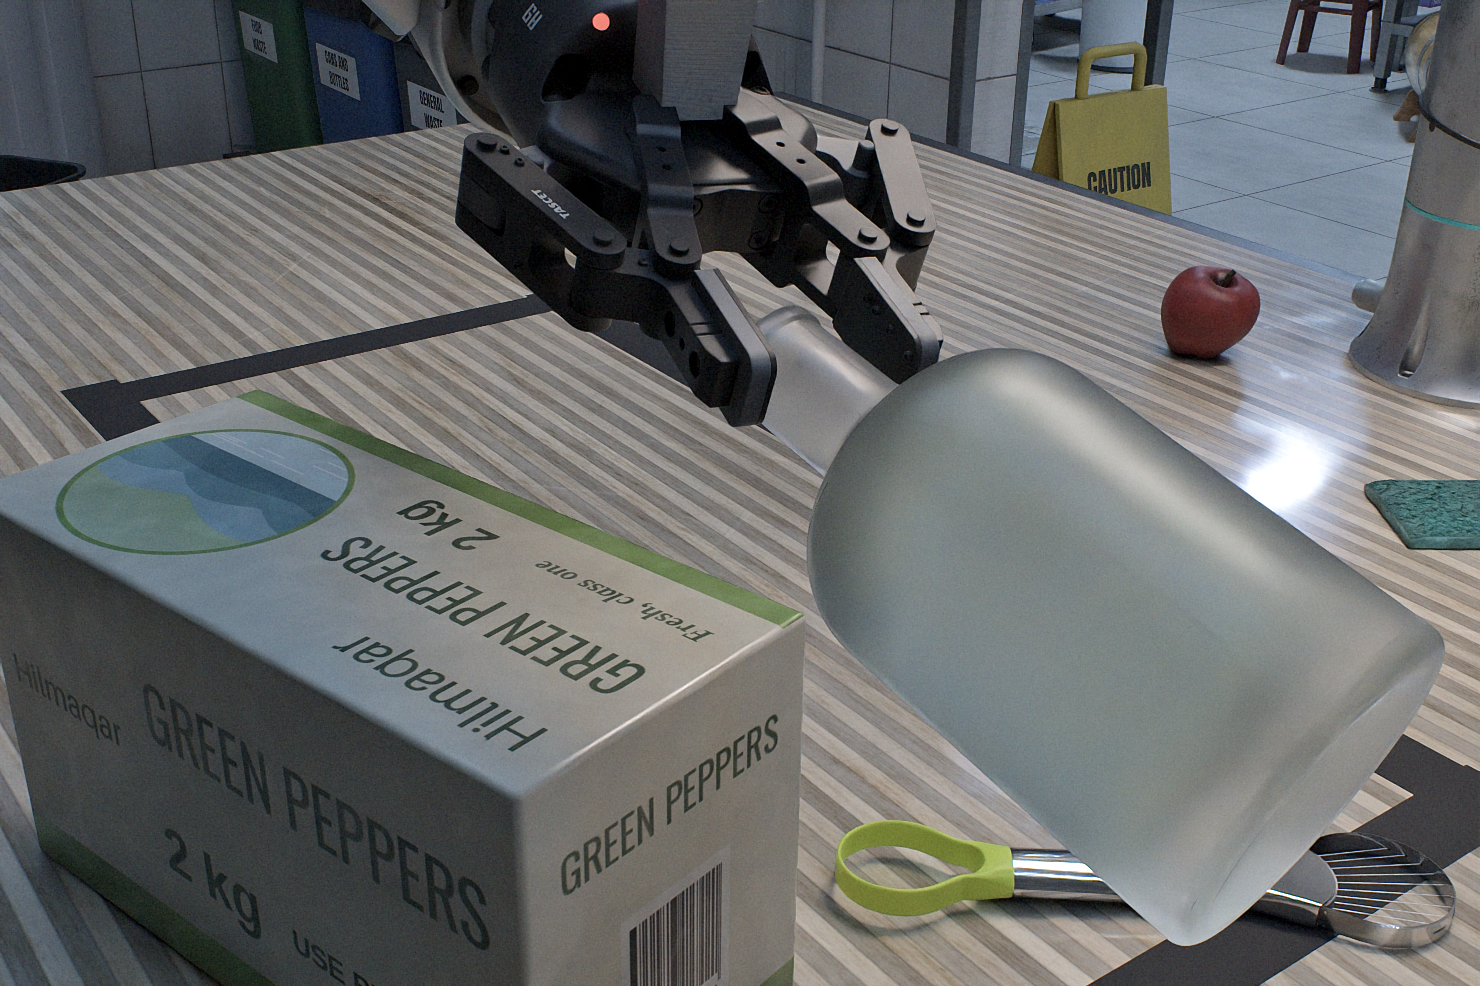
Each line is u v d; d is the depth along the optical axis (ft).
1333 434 3.693
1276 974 2.165
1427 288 3.846
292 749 1.794
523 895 1.610
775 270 1.541
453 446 3.583
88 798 2.183
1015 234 4.960
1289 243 13.101
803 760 2.574
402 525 2.036
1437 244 3.800
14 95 11.625
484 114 1.797
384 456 2.210
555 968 1.682
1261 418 3.767
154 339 4.121
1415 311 3.883
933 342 1.373
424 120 10.935
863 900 2.236
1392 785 2.534
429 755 1.626
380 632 1.812
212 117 14.015
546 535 2.017
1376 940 2.207
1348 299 4.483
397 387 3.868
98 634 2.001
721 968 1.939
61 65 12.100
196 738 1.929
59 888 2.288
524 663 1.760
